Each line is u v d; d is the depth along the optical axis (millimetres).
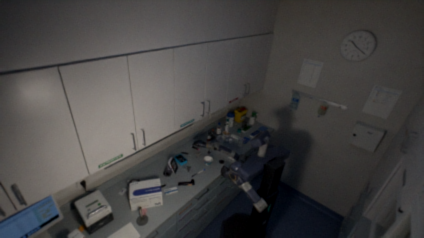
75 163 1217
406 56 1828
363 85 2096
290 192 3114
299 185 2987
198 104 1900
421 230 806
